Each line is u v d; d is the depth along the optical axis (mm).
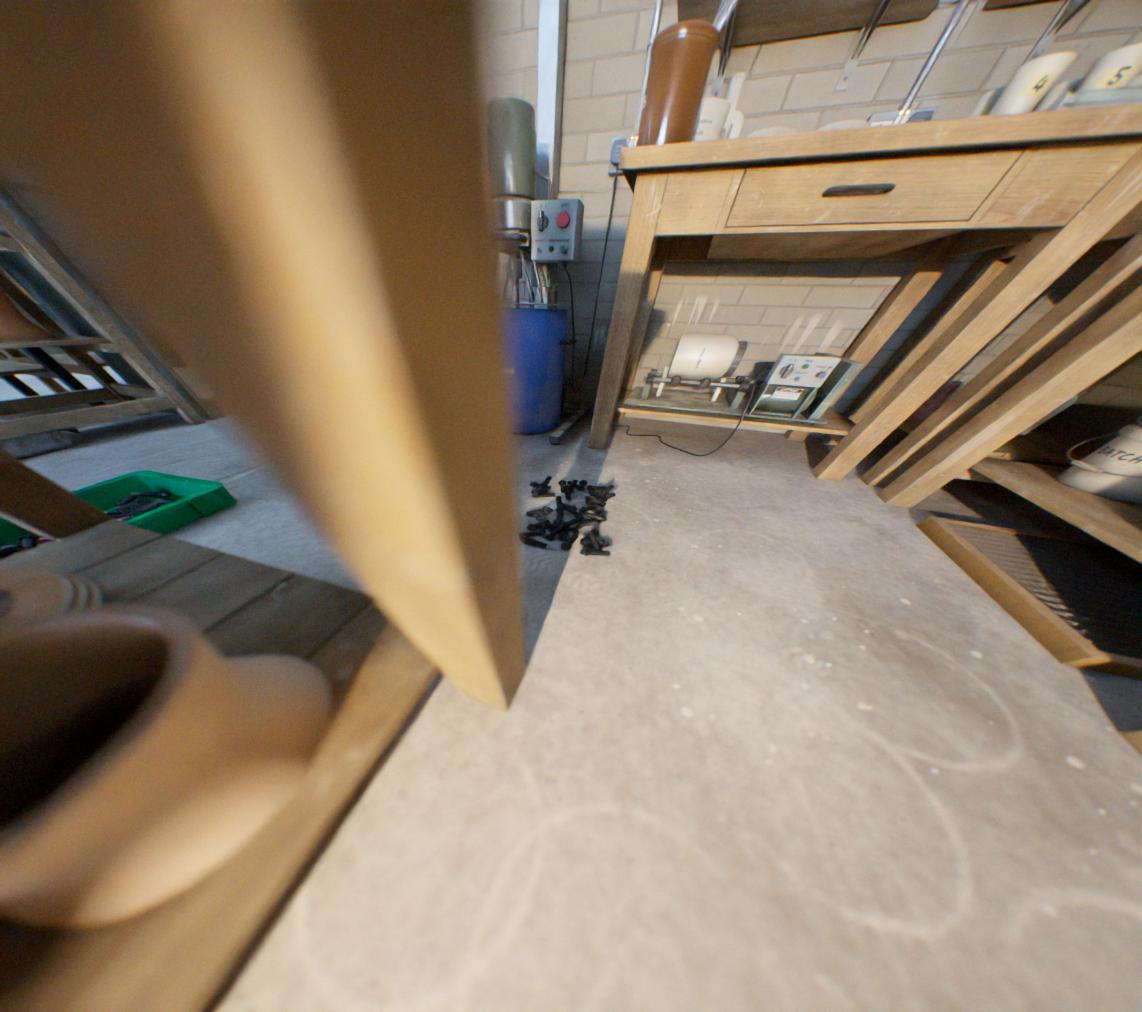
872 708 461
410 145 54
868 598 641
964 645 554
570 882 314
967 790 383
